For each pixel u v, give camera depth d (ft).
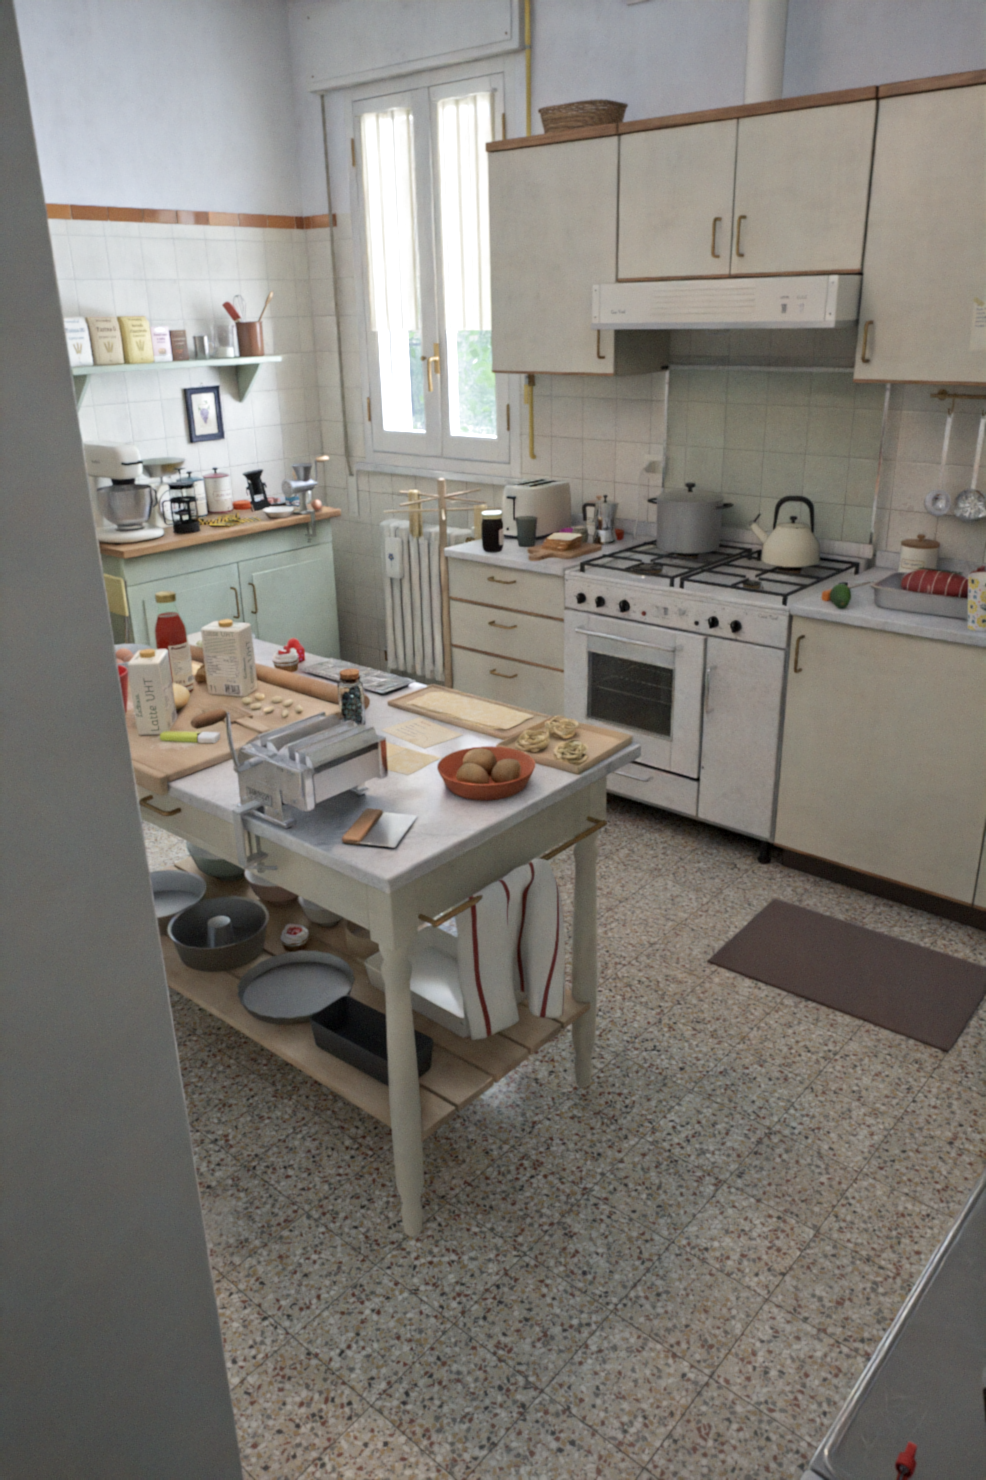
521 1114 7.952
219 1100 8.169
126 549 13.010
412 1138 6.610
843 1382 5.932
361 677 8.596
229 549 14.260
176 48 13.557
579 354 11.876
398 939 6.061
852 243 9.678
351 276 15.239
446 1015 7.550
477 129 13.041
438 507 14.067
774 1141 7.639
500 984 6.536
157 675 7.277
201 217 14.310
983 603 9.042
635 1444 5.637
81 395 13.285
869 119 9.292
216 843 6.967
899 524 11.231
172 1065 1.396
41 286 1.052
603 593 11.499
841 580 11.256
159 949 1.338
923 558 10.713
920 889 10.138
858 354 9.925
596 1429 5.716
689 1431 5.695
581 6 11.853
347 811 6.395
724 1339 6.194
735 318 10.129
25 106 1.003
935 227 9.201
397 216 14.220
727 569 11.831
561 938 6.829
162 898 9.413
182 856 11.848
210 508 15.125
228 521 14.451
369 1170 7.471
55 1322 1.369
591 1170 7.423
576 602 11.772
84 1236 1.367
